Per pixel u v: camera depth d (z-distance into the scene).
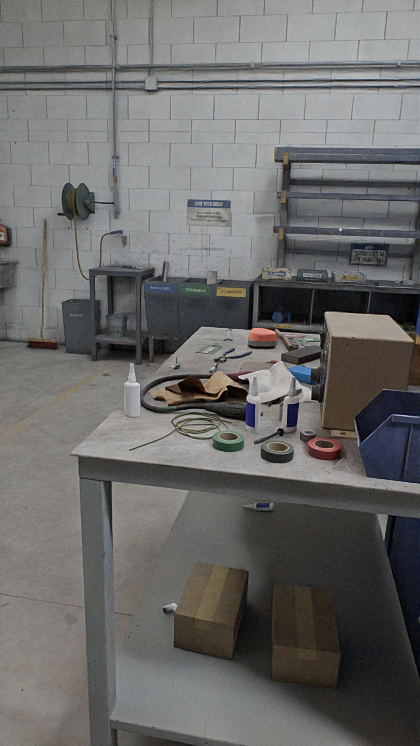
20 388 3.994
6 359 4.797
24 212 5.085
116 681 1.229
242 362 1.634
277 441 0.993
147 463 0.930
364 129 4.361
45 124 4.818
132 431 1.063
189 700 1.187
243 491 0.923
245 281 4.870
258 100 4.444
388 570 1.668
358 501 0.889
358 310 4.678
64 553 2.037
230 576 1.449
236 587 1.406
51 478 2.623
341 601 1.521
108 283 5.079
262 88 4.413
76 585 1.861
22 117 4.838
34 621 1.687
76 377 4.325
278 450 0.991
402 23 4.108
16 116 4.845
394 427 0.867
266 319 4.438
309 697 1.206
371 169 4.435
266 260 4.800
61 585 1.858
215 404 1.164
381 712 1.175
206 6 4.318
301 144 4.480
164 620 1.424
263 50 4.333
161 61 4.495
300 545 1.783
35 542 2.100
